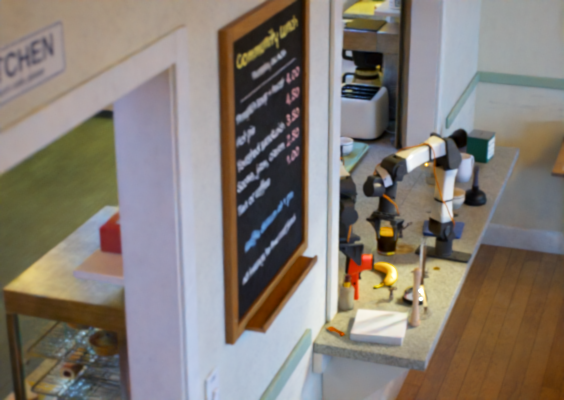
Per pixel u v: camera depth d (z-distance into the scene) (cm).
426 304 371.8
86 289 282.4
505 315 565.9
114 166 755.2
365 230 438.6
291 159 310.8
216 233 266.8
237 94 265.0
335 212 359.7
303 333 348.4
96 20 198.1
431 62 499.7
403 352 353.8
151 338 255.8
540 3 586.1
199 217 255.4
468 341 542.2
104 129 823.7
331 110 343.8
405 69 506.7
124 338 276.1
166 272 248.0
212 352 274.2
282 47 291.8
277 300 300.7
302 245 327.4
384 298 387.0
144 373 260.1
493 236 640.1
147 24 217.7
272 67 286.3
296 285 307.7
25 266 616.6
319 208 348.2
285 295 301.7
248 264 287.4
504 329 552.8
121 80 207.0
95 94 198.2
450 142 395.1
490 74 606.5
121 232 248.7
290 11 294.4
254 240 289.4
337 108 346.9
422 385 506.2
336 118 347.2
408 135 515.6
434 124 510.9
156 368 258.5
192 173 248.4
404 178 488.5
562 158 568.8
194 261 252.0
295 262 321.8
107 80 201.8
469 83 587.9
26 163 760.4
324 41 331.4
